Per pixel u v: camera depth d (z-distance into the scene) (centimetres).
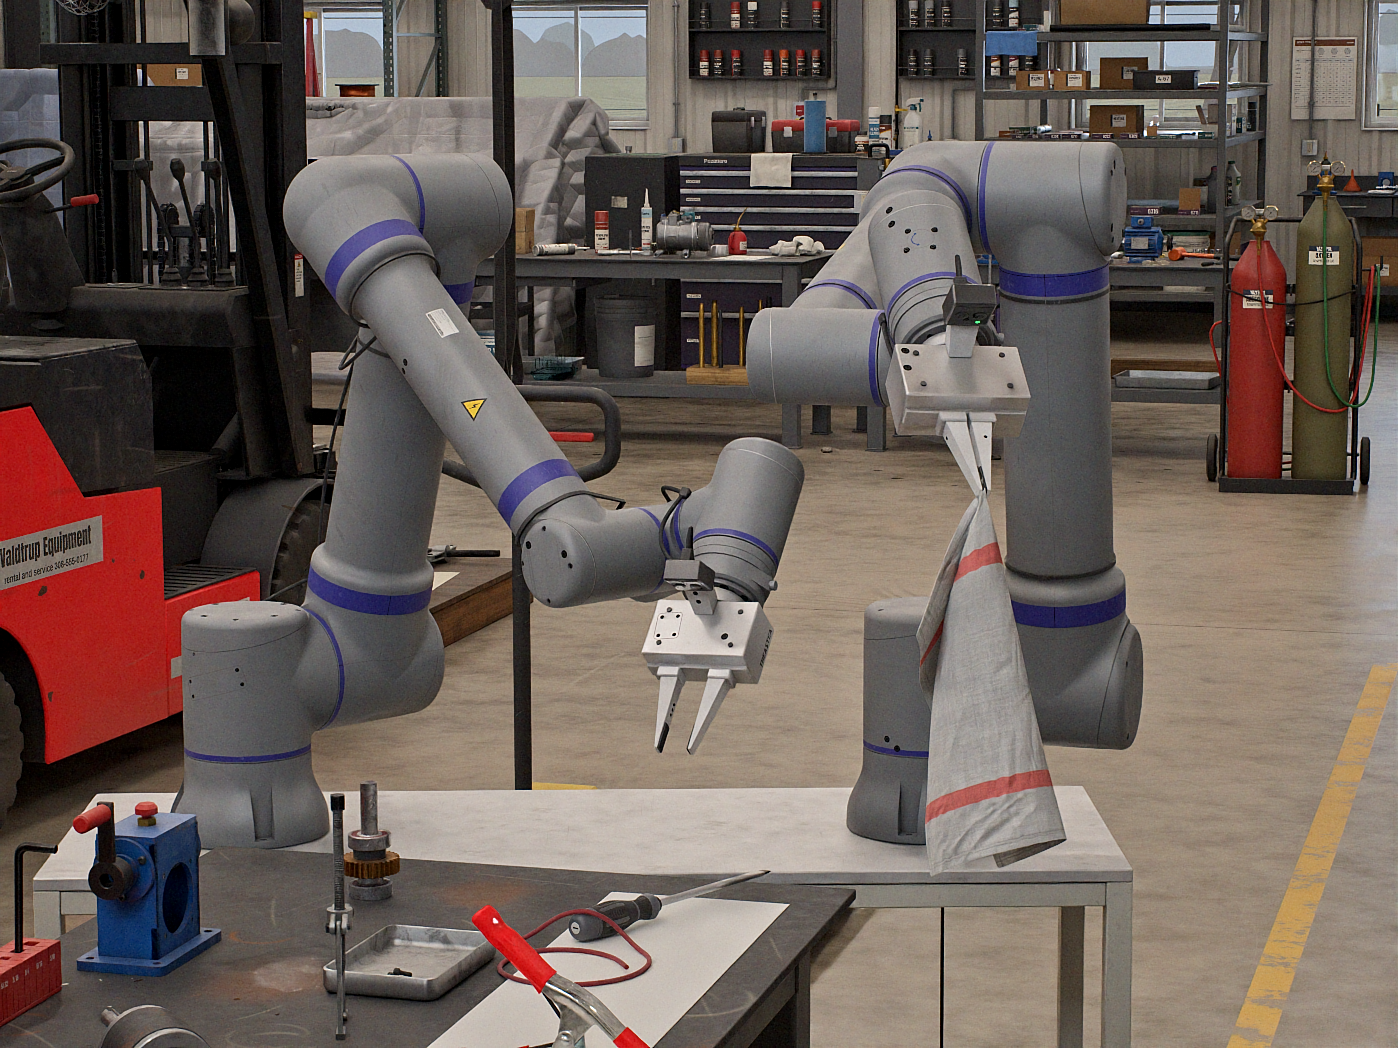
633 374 1501.1
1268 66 2190.9
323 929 329.0
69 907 379.2
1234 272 1302.4
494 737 838.3
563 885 346.0
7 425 716.5
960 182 370.8
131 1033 269.2
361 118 1756.8
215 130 896.4
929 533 1195.6
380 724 855.3
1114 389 1412.5
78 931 328.7
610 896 340.9
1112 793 772.2
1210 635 982.7
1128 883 381.0
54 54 896.9
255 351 847.7
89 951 317.7
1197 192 1976.6
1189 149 2213.1
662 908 336.1
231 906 338.1
